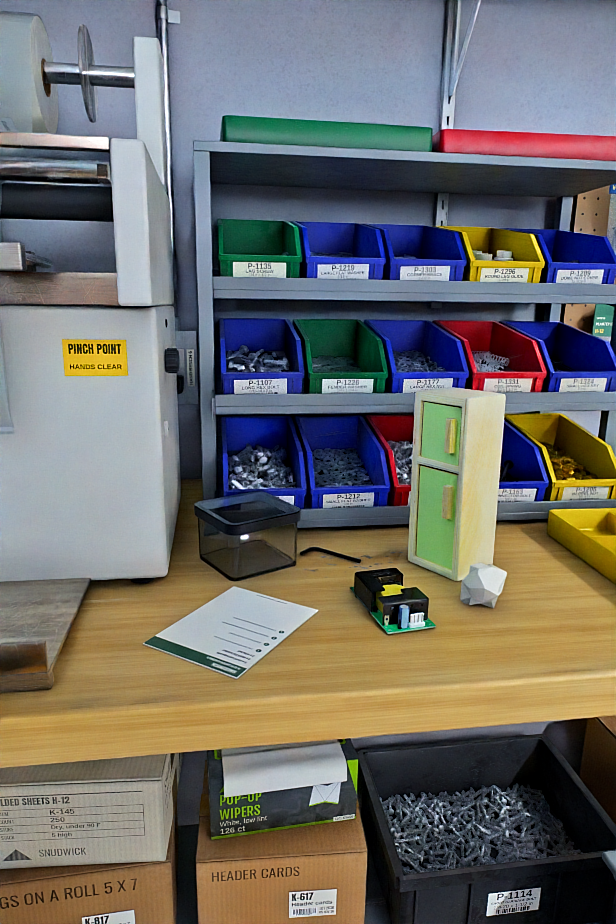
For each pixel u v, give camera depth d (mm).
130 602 652
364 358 957
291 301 1067
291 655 557
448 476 699
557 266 881
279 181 966
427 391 715
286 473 901
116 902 945
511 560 773
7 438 621
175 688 507
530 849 1156
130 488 651
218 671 530
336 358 1005
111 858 930
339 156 802
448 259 916
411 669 539
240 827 1006
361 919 1023
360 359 983
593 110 1061
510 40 1016
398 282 854
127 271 562
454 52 982
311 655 558
